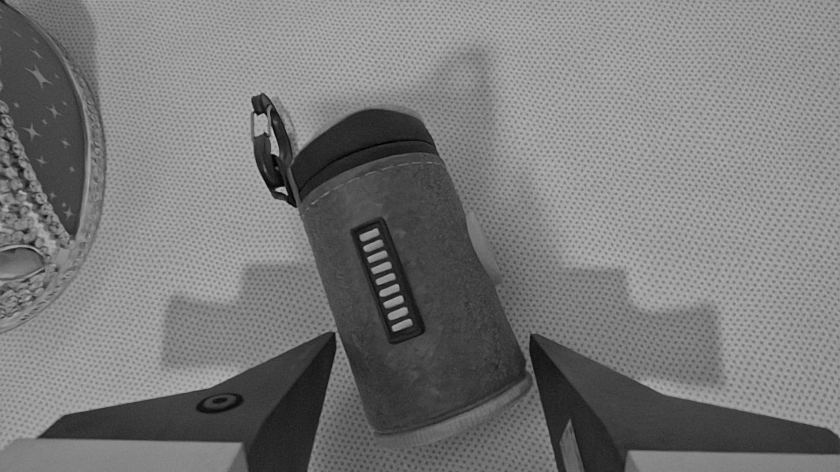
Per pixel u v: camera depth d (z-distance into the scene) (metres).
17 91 0.143
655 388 0.146
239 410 0.077
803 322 0.146
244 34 0.181
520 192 0.161
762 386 0.144
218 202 0.169
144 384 0.159
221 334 0.160
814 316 0.146
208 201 0.169
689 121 0.161
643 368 0.147
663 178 0.158
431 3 0.177
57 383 0.161
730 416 0.074
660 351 0.148
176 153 0.174
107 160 0.176
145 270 0.166
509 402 0.106
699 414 0.075
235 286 0.163
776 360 0.145
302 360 0.103
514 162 0.163
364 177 0.114
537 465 0.145
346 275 0.113
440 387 0.103
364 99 0.172
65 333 0.164
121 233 0.170
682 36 0.167
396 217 0.111
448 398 0.102
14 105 0.140
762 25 0.165
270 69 0.177
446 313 0.107
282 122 0.171
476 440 0.147
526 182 0.161
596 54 0.168
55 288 0.162
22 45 0.155
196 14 0.184
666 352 0.148
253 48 0.179
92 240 0.169
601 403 0.080
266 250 0.164
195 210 0.169
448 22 0.175
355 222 0.112
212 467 0.061
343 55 0.176
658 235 0.155
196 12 0.184
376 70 0.174
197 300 0.163
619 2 0.171
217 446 0.065
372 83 0.173
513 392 0.108
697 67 0.164
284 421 0.084
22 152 0.138
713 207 0.155
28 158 0.142
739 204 0.154
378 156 0.116
